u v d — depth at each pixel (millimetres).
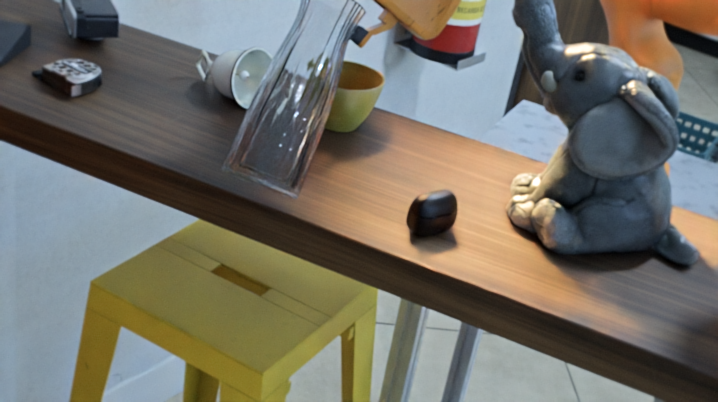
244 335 1346
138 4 1770
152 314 1356
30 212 1778
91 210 1894
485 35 2816
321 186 1166
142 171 1164
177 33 1875
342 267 1094
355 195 1159
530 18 1068
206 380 1844
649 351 975
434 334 2715
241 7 1982
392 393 1695
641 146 1048
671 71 1468
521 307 1017
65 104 1252
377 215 1126
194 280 1439
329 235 1085
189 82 1368
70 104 1254
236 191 1125
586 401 2561
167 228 2090
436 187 1207
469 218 1152
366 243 1071
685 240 1123
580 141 1053
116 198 1933
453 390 2147
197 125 1256
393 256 1060
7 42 1343
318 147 1254
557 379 2624
